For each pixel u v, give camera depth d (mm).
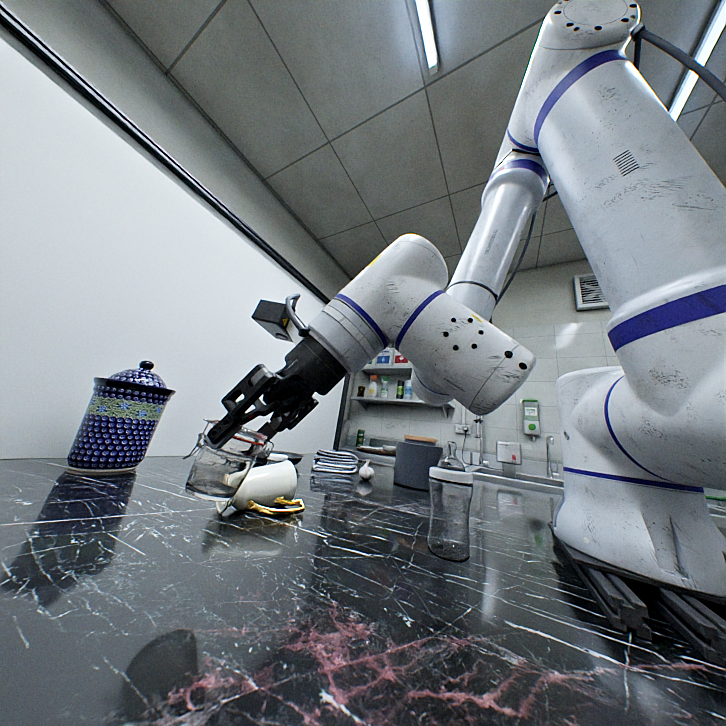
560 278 2126
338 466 947
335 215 1976
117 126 732
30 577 217
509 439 1928
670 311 260
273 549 319
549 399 1889
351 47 1101
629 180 306
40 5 927
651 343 275
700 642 231
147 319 789
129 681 147
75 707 131
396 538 405
